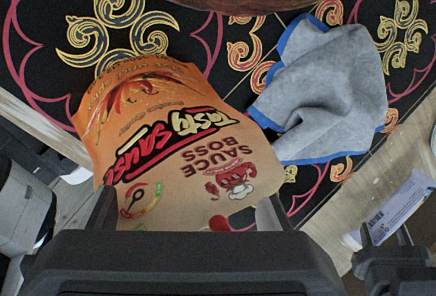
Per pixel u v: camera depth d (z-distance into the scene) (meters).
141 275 0.119
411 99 0.509
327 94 0.402
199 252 0.129
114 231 0.137
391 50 0.446
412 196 0.569
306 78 0.386
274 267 0.124
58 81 0.307
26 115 0.310
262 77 0.390
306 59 0.376
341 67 0.367
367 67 0.427
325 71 0.373
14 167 0.658
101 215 0.168
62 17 0.283
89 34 0.299
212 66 0.361
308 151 0.466
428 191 0.559
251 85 0.390
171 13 0.318
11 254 0.637
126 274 0.118
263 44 0.371
